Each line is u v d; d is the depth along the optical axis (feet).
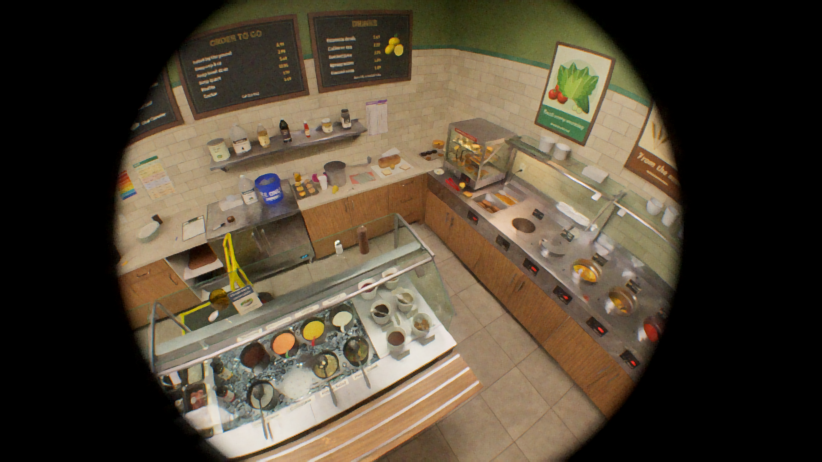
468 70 9.045
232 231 7.276
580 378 6.180
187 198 7.765
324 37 7.012
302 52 6.960
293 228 8.362
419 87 9.716
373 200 9.493
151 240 6.794
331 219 9.034
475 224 8.280
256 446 3.531
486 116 9.139
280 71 7.006
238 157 7.290
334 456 3.676
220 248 7.380
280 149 7.656
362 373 4.458
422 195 10.710
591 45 5.160
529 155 7.026
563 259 6.440
